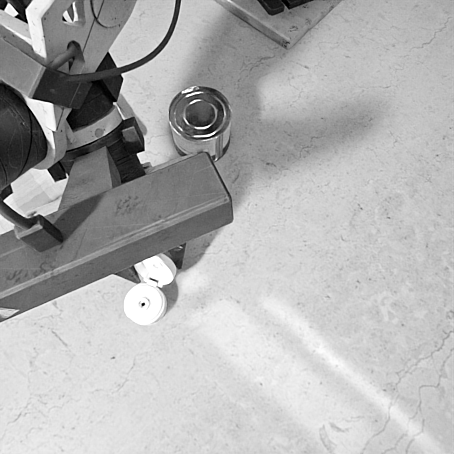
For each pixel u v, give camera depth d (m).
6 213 0.125
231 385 0.339
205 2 0.478
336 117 0.427
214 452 0.322
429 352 0.349
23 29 0.172
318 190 0.399
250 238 0.381
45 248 0.154
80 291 0.363
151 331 0.352
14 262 0.155
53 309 0.357
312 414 0.332
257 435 0.326
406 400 0.336
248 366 0.344
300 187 0.399
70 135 0.226
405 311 0.361
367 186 0.401
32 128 0.204
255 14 0.451
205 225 0.172
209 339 0.351
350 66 0.449
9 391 0.334
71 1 0.164
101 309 0.358
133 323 0.354
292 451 0.323
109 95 0.254
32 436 0.323
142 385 0.338
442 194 0.400
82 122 0.239
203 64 0.446
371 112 0.430
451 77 0.448
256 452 0.322
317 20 0.462
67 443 0.322
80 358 0.344
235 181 0.400
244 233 0.383
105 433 0.325
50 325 0.352
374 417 0.332
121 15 0.198
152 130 0.418
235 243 0.379
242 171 0.404
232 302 0.361
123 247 0.157
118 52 0.451
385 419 0.331
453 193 0.400
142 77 0.440
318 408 0.334
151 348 0.348
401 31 0.469
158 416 0.330
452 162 0.412
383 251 0.379
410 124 0.426
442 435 0.328
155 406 0.333
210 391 0.337
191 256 0.375
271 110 0.428
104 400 0.333
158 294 0.342
